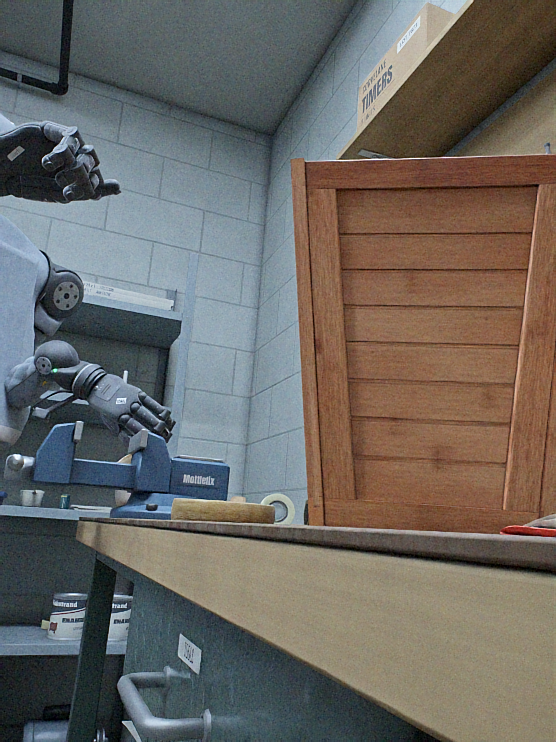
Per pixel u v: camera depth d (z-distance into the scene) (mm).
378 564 169
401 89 1280
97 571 1172
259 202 2841
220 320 2648
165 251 2621
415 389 484
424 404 481
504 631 122
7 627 2031
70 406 2034
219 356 2612
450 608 138
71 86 2621
